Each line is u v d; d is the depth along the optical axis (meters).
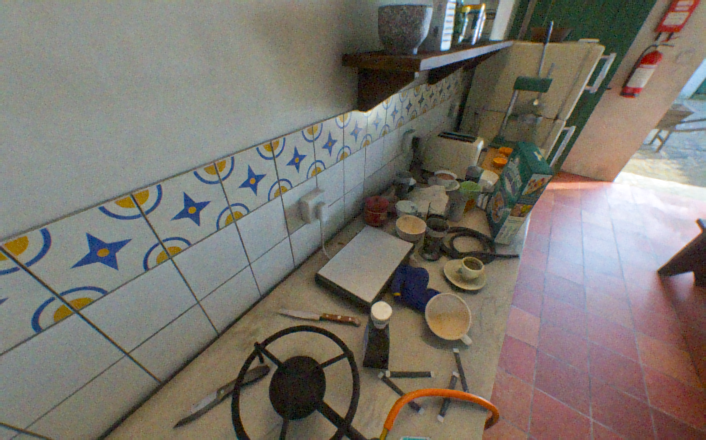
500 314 0.691
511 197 0.822
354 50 0.690
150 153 0.390
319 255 0.871
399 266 0.750
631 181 3.172
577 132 2.916
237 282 0.633
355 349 0.616
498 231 0.883
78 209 0.345
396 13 0.566
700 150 3.969
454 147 1.213
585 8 2.421
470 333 0.648
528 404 1.291
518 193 0.778
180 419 0.500
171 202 0.434
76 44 0.293
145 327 0.477
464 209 1.066
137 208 0.396
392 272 0.747
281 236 0.708
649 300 1.785
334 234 0.977
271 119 0.550
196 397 0.536
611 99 2.811
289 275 0.824
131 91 0.347
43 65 0.279
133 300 0.441
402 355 0.605
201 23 0.384
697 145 4.148
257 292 0.710
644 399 1.308
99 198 0.359
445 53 0.671
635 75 2.535
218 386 0.552
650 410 1.271
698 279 1.866
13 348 0.338
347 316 0.670
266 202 0.619
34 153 0.296
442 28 0.711
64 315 0.369
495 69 1.584
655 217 2.568
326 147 0.729
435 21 0.712
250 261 0.642
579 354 1.489
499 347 0.620
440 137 1.255
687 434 1.196
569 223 2.490
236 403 0.454
